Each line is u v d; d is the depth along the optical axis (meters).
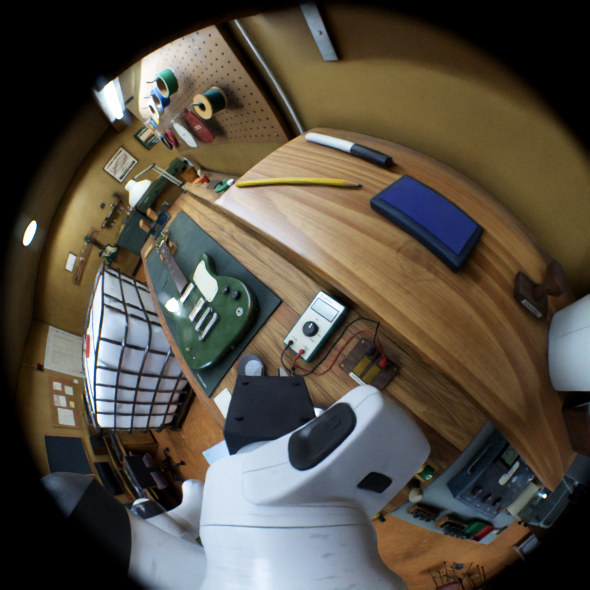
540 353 0.084
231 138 0.332
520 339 0.096
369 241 0.147
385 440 0.065
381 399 0.069
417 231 0.128
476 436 0.394
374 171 0.163
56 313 0.884
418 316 0.127
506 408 0.088
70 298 1.226
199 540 0.743
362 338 0.515
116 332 0.747
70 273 1.071
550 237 0.074
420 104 0.083
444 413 0.423
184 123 0.285
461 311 0.118
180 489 1.490
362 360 0.500
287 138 0.260
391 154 0.165
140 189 0.487
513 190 0.089
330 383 0.523
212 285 0.633
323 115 0.184
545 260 0.091
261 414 0.130
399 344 0.500
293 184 0.183
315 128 0.215
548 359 0.076
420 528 0.800
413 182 0.135
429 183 0.145
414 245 0.137
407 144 0.161
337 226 0.157
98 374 0.650
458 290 0.122
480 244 0.122
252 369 0.582
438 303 0.125
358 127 0.180
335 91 0.121
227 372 0.608
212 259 0.707
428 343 0.121
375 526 0.957
